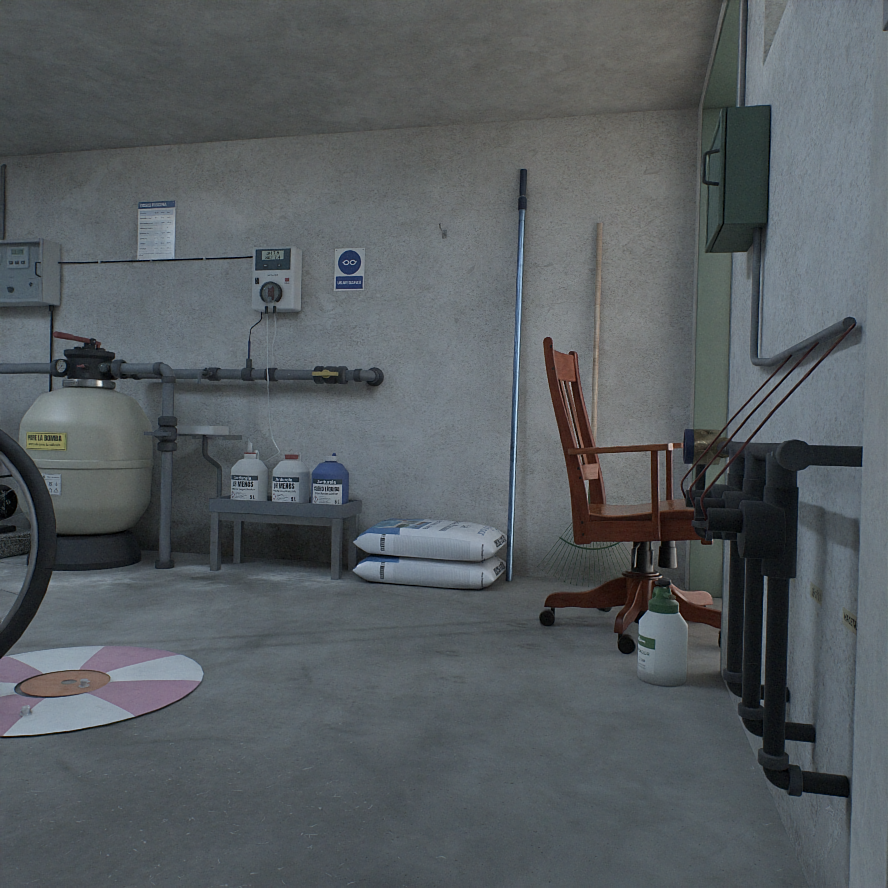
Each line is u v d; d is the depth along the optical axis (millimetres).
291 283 3605
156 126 3623
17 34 2796
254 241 3752
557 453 3415
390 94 3216
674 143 3294
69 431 3252
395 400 3588
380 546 3174
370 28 2693
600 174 3366
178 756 1474
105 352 3470
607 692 1905
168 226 3858
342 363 3649
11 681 1852
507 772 1440
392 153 3587
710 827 1255
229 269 3784
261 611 2656
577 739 1605
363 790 1353
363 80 3094
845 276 996
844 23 1034
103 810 1261
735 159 1573
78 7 2604
